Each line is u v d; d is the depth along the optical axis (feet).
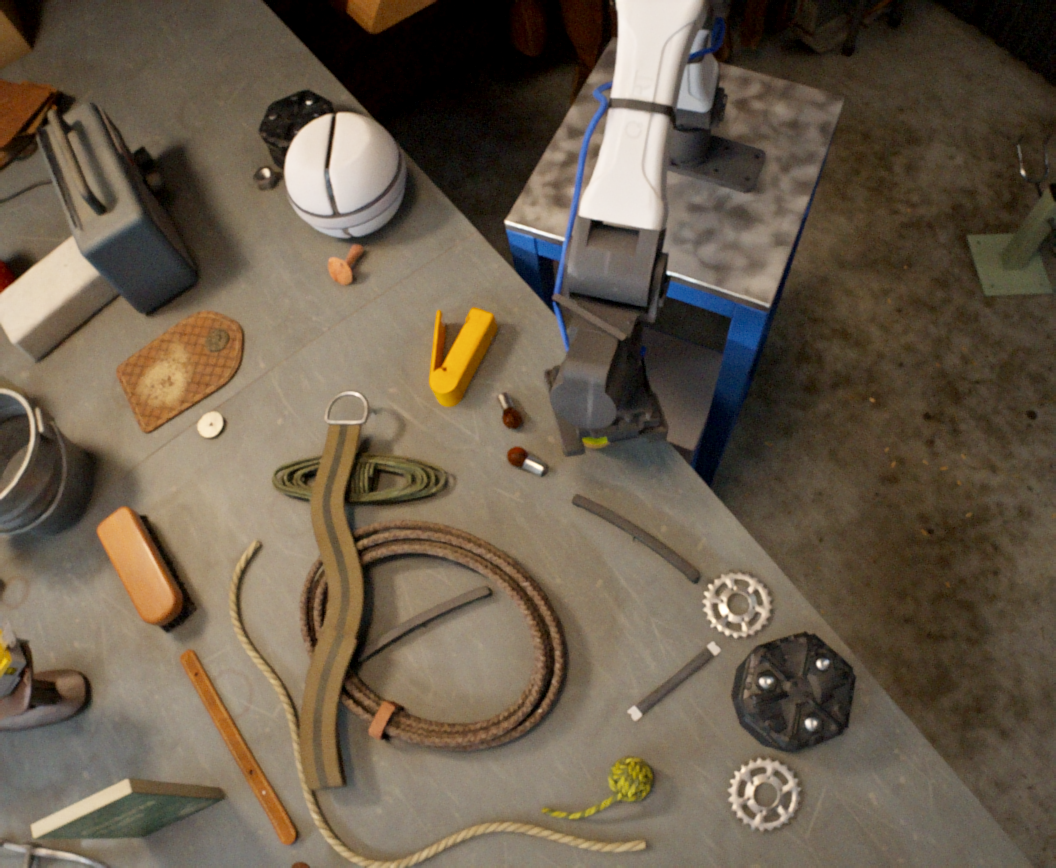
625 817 2.334
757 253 2.935
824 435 6.014
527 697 2.437
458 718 2.499
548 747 2.438
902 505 5.739
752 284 2.885
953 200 6.741
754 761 2.358
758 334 3.044
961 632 5.337
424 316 3.094
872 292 6.453
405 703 2.533
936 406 6.010
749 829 2.282
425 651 2.593
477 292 3.112
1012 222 6.598
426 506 2.789
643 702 2.446
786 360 6.289
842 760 2.329
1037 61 7.116
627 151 1.859
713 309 3.039
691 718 2.429
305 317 3.152
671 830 2.305
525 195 3.145
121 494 2.930
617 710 2.462
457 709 2.511
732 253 2.945
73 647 2.709
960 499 5.707
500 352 2.997
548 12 7.947
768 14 7.640
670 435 5.012
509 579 2.570
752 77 3.290
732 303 2.945
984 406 5.968
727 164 3.072
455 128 7.604
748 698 2.254
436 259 3.194
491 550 2.626
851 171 6.959
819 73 7.468
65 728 2.595
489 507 2.765
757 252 2.936
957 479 5.768
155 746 2.545
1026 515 5.602
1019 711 5.082
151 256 2.988
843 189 6.888
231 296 3.235
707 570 2.605
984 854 2.172
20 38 4.021
